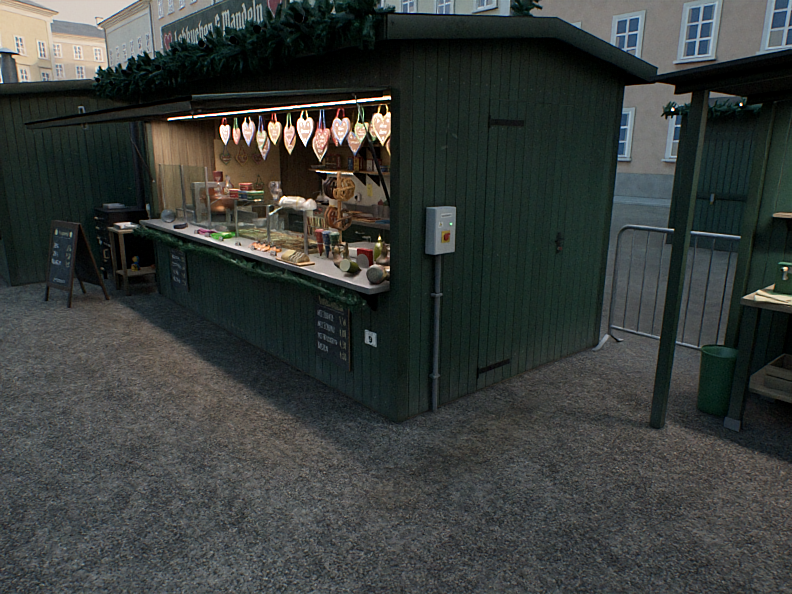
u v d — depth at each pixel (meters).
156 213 6.617
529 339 4.447
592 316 5.011
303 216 4.338
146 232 6.185
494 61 3.594
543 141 4.078
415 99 3.240
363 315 3.422
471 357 4.021
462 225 3.696
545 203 4.237
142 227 6.873
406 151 3.262
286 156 7.620
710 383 3.776
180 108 2.660
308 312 4.284
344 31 2.992
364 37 2.760
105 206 7.299
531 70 3.843
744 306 4.172
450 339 3.837
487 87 3.599
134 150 7.061
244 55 3.739
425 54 3.228
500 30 3.359
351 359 3.945
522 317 4.328
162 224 6.152
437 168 3.454
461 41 3.380
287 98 2.867
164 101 2.774
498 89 3.668
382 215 6.888
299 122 4.463
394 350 3.552
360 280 3.590
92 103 7.362
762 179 3.930
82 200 7.503
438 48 3.276
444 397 3.914
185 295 6.208
